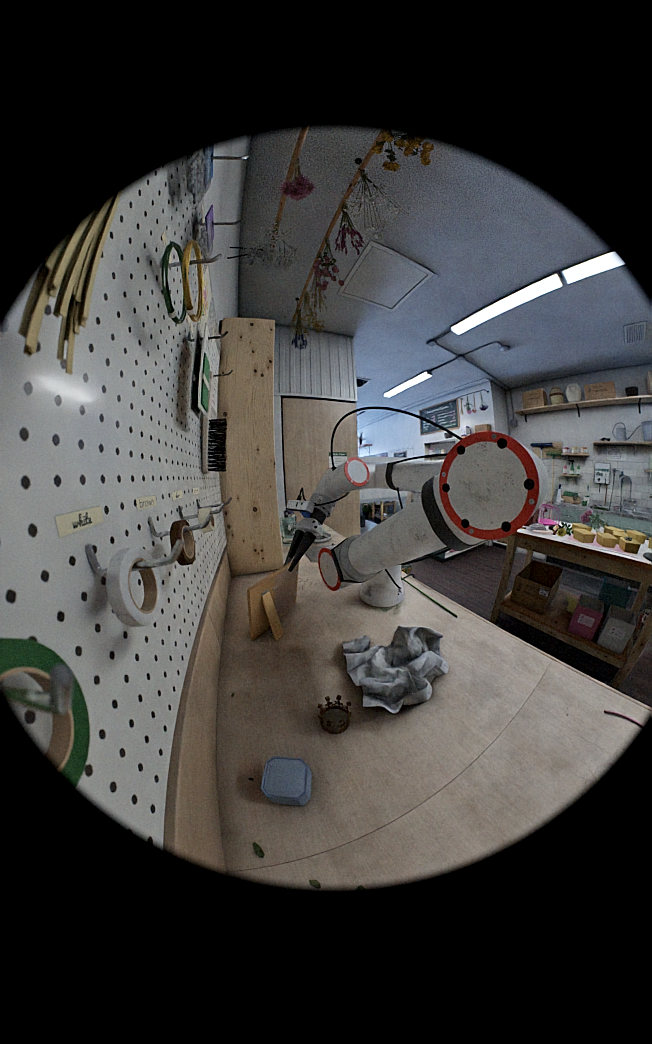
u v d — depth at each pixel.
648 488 0.949
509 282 0.808
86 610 0.074
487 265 0.737
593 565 0.688
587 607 0.772
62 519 0.067
